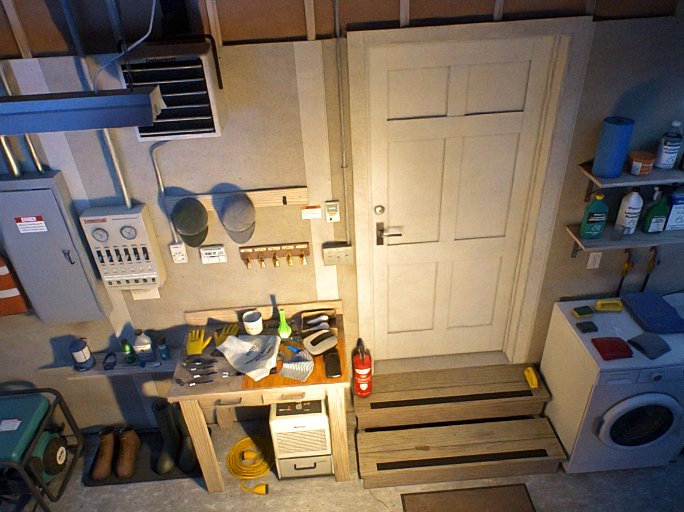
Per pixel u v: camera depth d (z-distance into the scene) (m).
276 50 2.206
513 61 2.423
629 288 3.060
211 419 3.461
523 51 2.387
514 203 2.828
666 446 2.940
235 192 2.543
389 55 2.360
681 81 2.392
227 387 2.561
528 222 2.861
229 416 3.387
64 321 2.812
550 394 3.172
